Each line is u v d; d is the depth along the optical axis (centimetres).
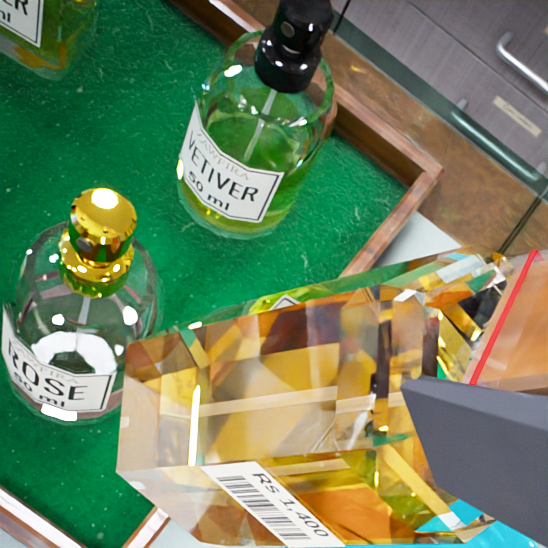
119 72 37.8
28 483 32.5
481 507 13.8
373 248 37.2
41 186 35.5
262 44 30.5
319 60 31.0
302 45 29.6
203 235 36.9
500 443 12.4
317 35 29.4
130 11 38.6
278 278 37.4
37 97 36.4
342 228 38.9
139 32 38.5
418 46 135.5
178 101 38.2
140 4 38.9
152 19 38.8
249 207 35.0
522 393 12.4
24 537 31.6
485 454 12.9
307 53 30.7
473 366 14.0
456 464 13.7
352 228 39.0
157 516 31.9
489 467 13.0
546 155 138.4
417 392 13.5
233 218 35.7
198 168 34.4
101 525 32.9
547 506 12.4
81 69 37.3
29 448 32.9
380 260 41.2
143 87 37.9
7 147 35.5
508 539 34.5
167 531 55.9
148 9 38.9
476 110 138.7
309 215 38.6
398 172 39.9
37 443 33.0
